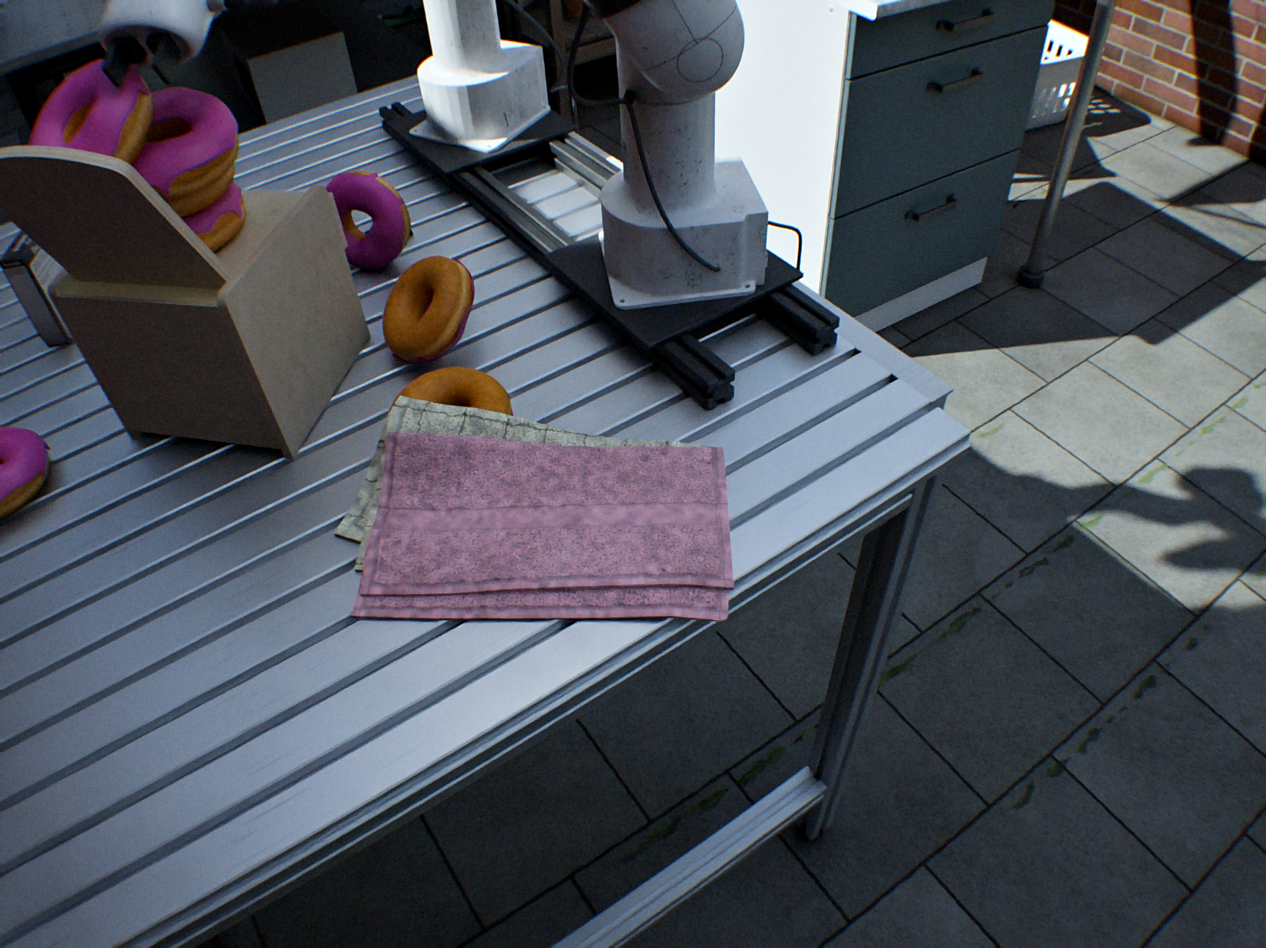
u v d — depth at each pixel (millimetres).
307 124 1183
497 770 1440
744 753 1441
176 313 631
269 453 737
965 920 1236
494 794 1412
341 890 1310
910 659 1544
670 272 770
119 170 511
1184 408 1942
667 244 749
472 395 724
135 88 545
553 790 1413
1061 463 1844
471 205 1009
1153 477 1803
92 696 584
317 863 548
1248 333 2120
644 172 708
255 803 538
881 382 769
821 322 773
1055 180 2062
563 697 583
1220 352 2073
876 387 769
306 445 741
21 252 792
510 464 685
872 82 1613
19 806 525
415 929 1268
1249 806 1310
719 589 615
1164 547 1677
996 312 2207
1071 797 1351
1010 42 1746
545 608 611
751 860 1319
